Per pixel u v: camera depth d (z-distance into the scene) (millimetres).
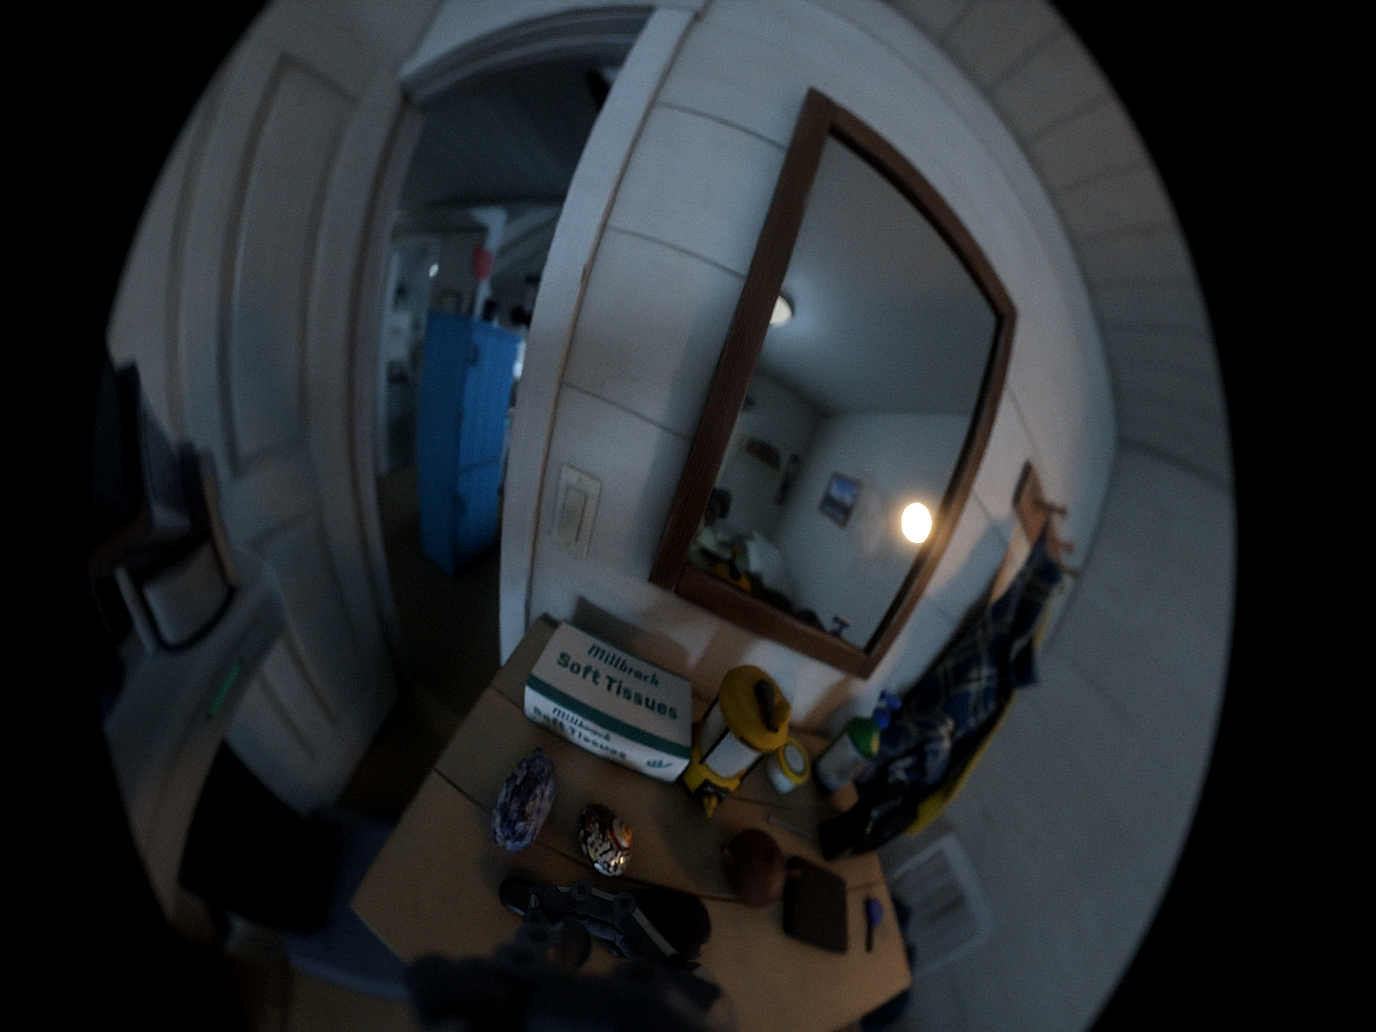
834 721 453
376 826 338
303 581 319
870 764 404
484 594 1608
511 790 185
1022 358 153
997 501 248
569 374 314
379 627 689
